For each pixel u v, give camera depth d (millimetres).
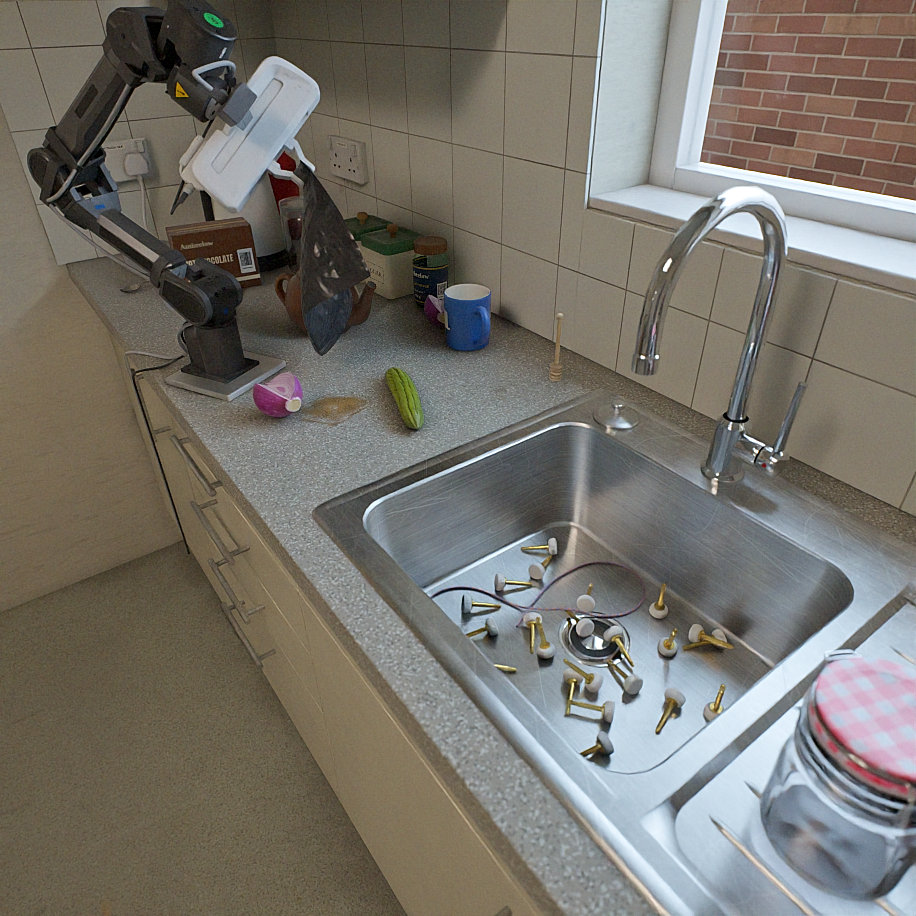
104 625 1861
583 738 741
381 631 652
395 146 1391
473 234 1278
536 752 540
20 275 1571
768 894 460
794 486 828
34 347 1656
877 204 829
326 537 769
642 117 1015
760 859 476
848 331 771
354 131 1503
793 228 861
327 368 1126
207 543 1560
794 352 833
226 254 1397
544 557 983
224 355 1060
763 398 890
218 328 1036
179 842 1374
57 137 957
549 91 1008
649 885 458
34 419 1730
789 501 806
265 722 1601
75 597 1951
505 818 501
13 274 1562
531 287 1194
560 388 1055
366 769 990
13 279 1566
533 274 1178
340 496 826
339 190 1655
